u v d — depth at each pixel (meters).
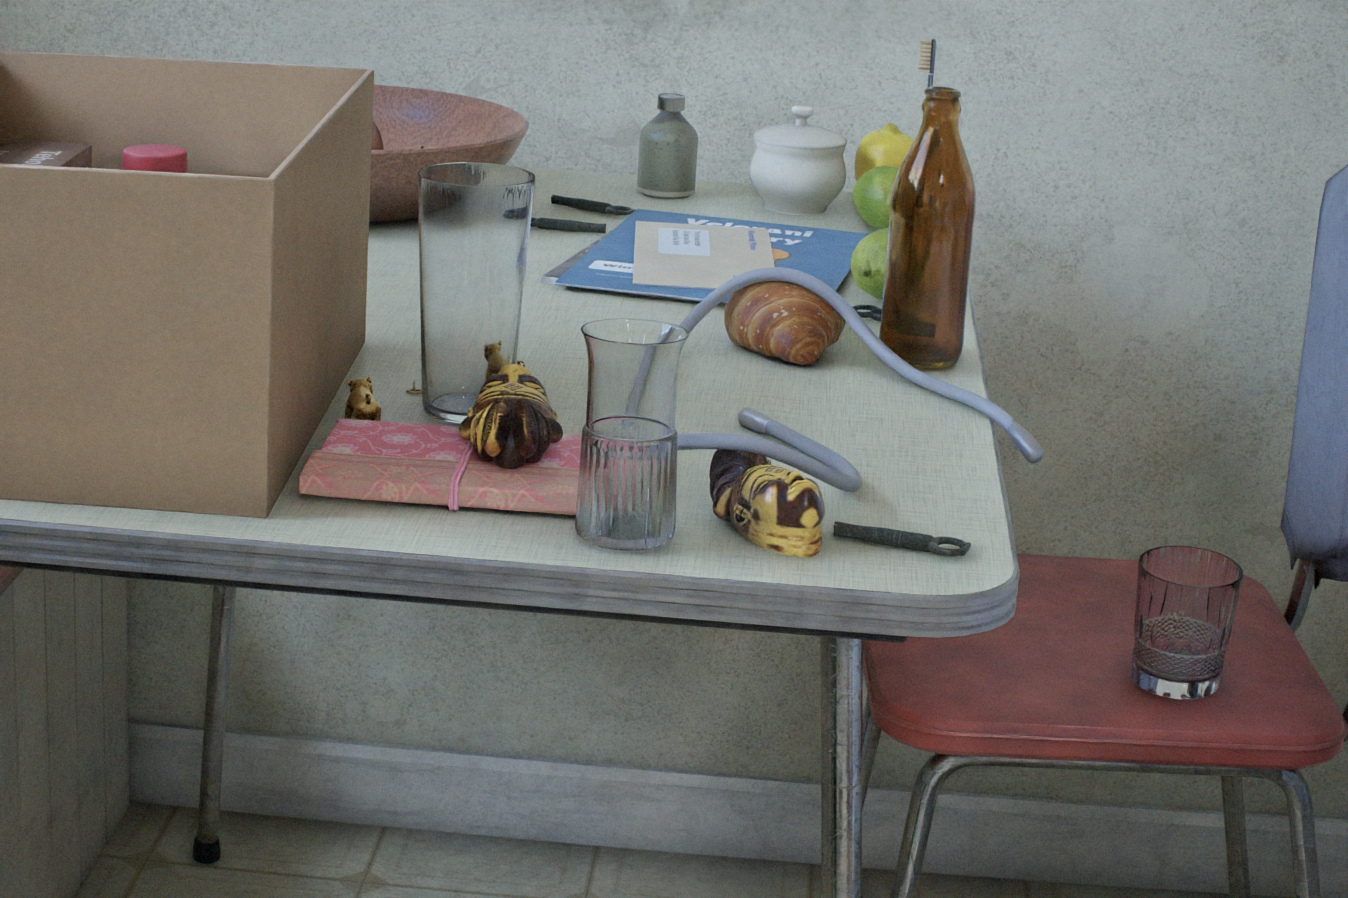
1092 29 2.519
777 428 1.689
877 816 2.768
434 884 2.688
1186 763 2.058
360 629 2.758
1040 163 2.563
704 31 2.546
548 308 1.984
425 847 2.769
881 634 1.518
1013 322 2.613
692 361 1.866
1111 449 2.646
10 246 1.445
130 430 1.476
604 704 2.766
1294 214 2.561
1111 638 2.213
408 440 1.594
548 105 2.578
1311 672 2.178
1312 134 2.535
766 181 2.349
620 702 2.764
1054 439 2.647
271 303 1.452
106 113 1.810
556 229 2.238
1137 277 2.591
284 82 1.800
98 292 1.452
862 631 1.443
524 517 1.521
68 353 1.463
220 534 1.460
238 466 1.481
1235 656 2.192
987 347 2.623
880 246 2.044
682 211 2.345
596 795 2.782
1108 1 2.510
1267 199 2.558
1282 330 2.597
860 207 2.307
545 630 2.745
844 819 1.551
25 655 2.366
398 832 2.799
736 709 2.758
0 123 1.814
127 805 2.794
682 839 2.791
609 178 2.465
